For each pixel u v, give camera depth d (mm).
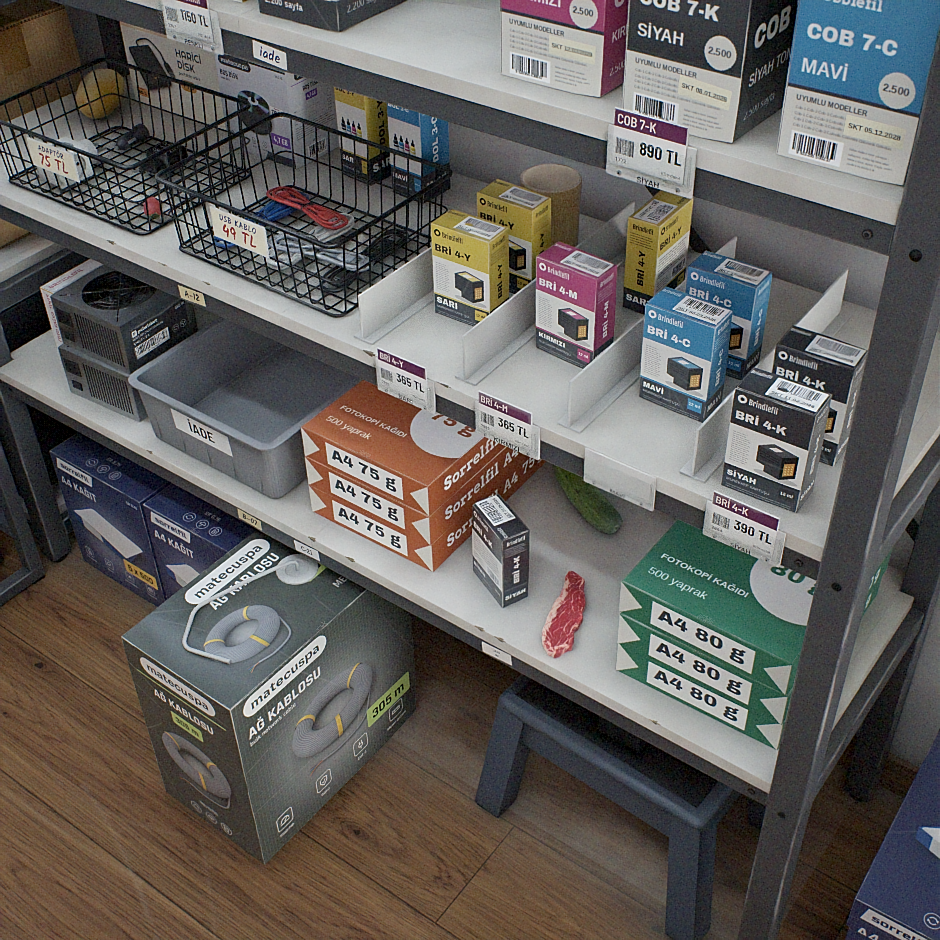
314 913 1754
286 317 1460
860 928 1493
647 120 1010
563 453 1298
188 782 1828
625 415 1304
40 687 2078
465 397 1342
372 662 1840
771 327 1422
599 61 1049
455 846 1831
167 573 2110
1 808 1898
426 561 1637
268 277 1487
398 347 1408
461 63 1138
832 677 1223
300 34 1201
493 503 1565
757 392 1134
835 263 1472
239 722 1617
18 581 2228
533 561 1654
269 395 1937
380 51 1163
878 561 1186
